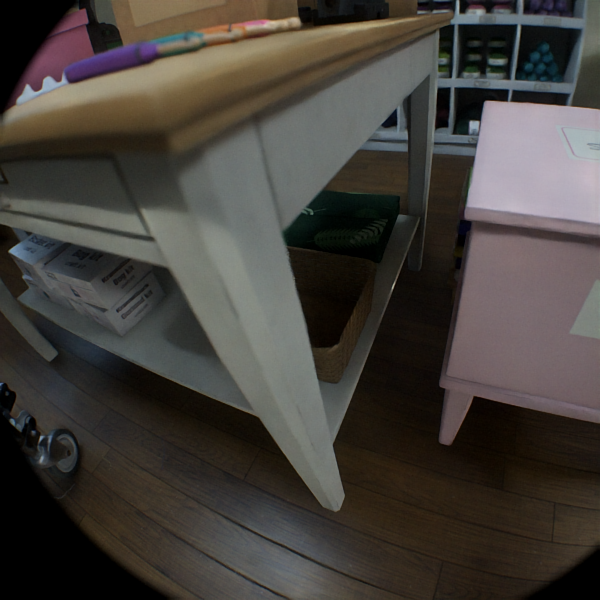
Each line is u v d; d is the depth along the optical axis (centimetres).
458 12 151.9
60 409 85.0
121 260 70.8
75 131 12.5
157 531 61.1
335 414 56.1
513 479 64.5
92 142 13.6
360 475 68.9
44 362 99.2
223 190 18.1
